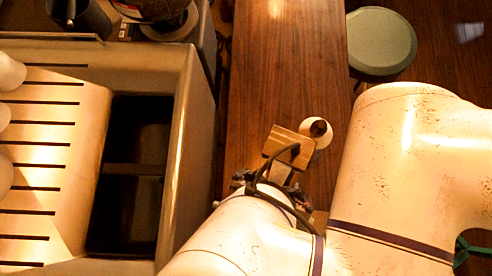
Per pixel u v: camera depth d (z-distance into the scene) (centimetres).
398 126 22.8
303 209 42.4
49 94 44.8
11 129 43.3
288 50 73.4
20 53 47.0
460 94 180.2
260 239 22.2
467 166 19.9
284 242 22.4
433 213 20.4
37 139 42.8
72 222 39.3
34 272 37.6
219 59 82.6
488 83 181.9
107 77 45.5
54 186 40.8
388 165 22.0
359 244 21.1
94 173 42.7
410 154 21.7
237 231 22.1
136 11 45.5
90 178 41.7
